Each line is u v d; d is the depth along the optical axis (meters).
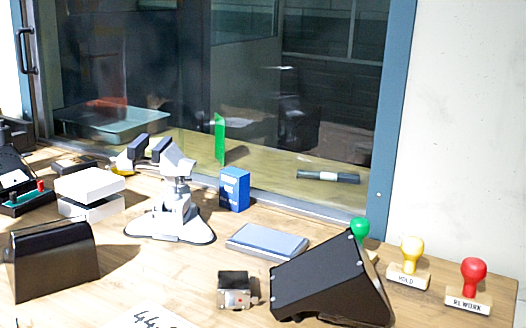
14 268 0.641
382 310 0.609
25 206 0.908
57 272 0.677
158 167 0.813
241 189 0.932
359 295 0.601
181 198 0.850
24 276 0.651
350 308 0.610
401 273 0.724
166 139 0.839
